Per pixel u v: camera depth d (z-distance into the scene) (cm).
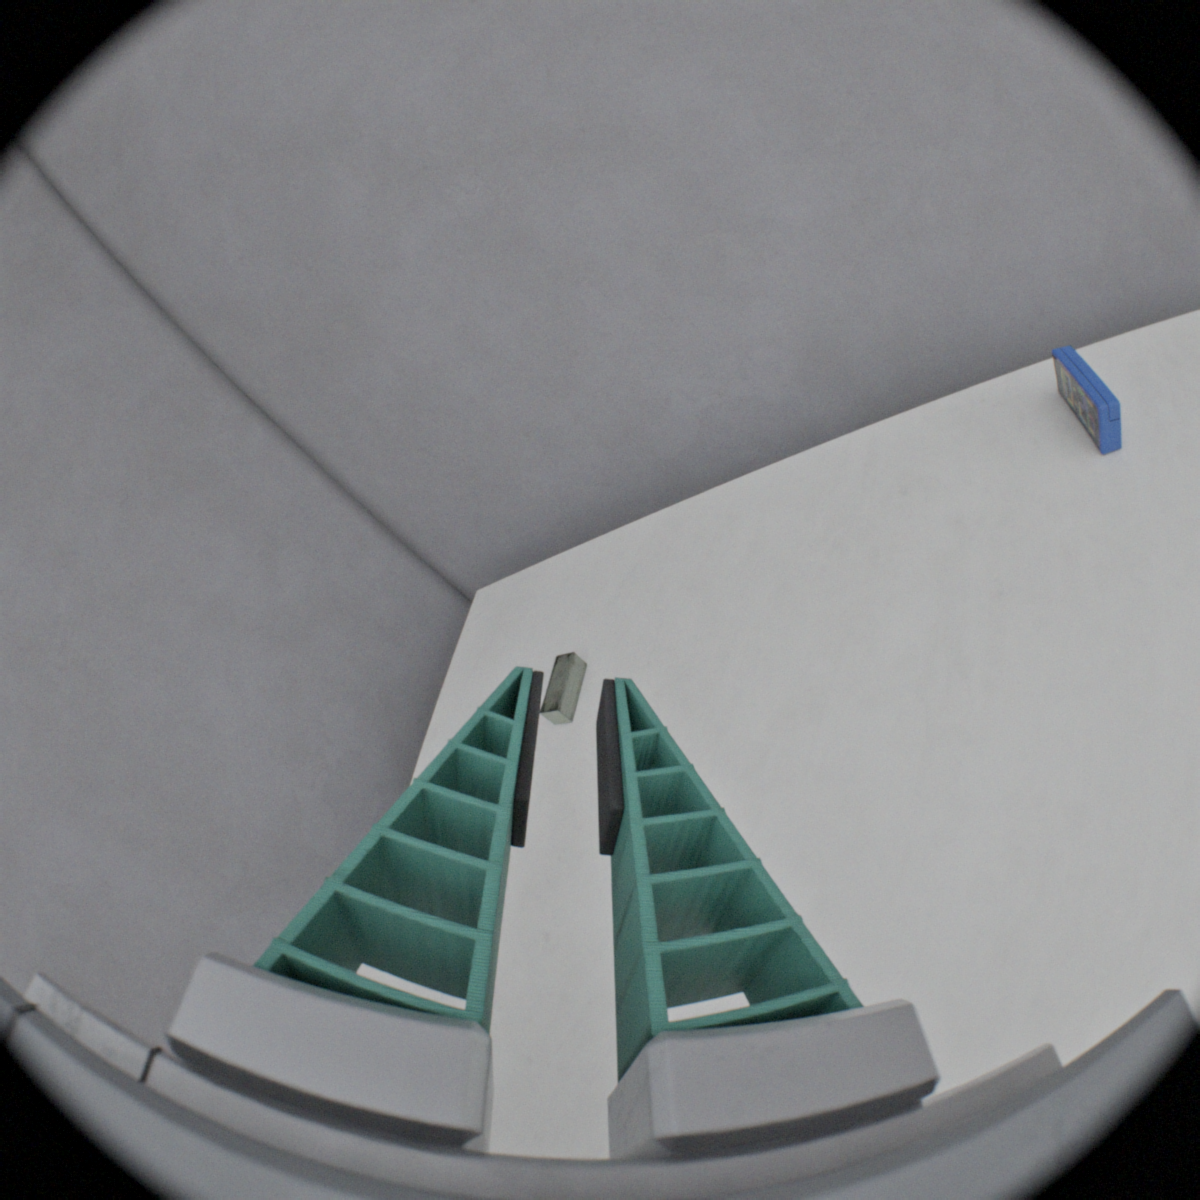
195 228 72.7
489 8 45.2
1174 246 41.6
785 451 101.9
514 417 105.1
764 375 90.7
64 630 61.5
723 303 81.9
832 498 73.5
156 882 62.2
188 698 79.9
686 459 107.2
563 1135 37.3
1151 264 47.7
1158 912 20.2
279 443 111.4
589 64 53.1
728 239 73.2
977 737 42.2
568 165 67.0
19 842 42.7
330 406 106.8
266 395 105.3
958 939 32.2
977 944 30.8
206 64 43.9
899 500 65.3
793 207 66.8
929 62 40.4
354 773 105.0
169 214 68.9
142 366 82.2
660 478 111.7
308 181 68.4
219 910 69.7
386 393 103.4
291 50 46.7
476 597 120.7
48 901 43.1
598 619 89.3
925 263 67.8
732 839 6.2
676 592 81.9
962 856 36.7
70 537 65.3
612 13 45.6
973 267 65.3
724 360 89.9
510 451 111.5
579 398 100.2
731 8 42.3
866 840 43.6
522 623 102.4
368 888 5.3
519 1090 43.6
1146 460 41.0
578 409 102.0
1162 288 49.7
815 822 48.0
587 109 59.3
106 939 49.3
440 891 5.7
